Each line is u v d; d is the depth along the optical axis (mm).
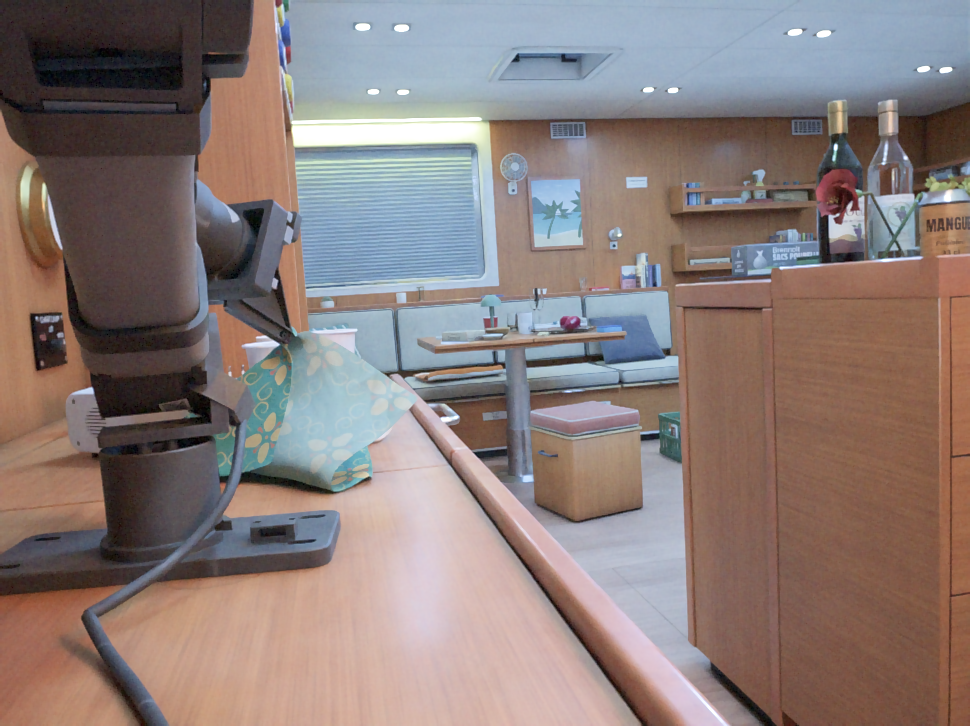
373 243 4974
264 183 1218
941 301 1012
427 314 4760
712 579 1735
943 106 5365
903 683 1133
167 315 356
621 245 5268
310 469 561
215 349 427
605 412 3092
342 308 4700
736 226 5434
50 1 199
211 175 1201
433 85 4090
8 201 940
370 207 4950
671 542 2740
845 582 1253
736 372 1560
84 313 346
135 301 340
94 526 504
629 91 4471
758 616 1547
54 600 374
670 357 4882
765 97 4813
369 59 3573
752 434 1517
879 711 1191
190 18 214
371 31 3198
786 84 4510
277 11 1333
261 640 317
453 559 401
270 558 398
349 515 495
